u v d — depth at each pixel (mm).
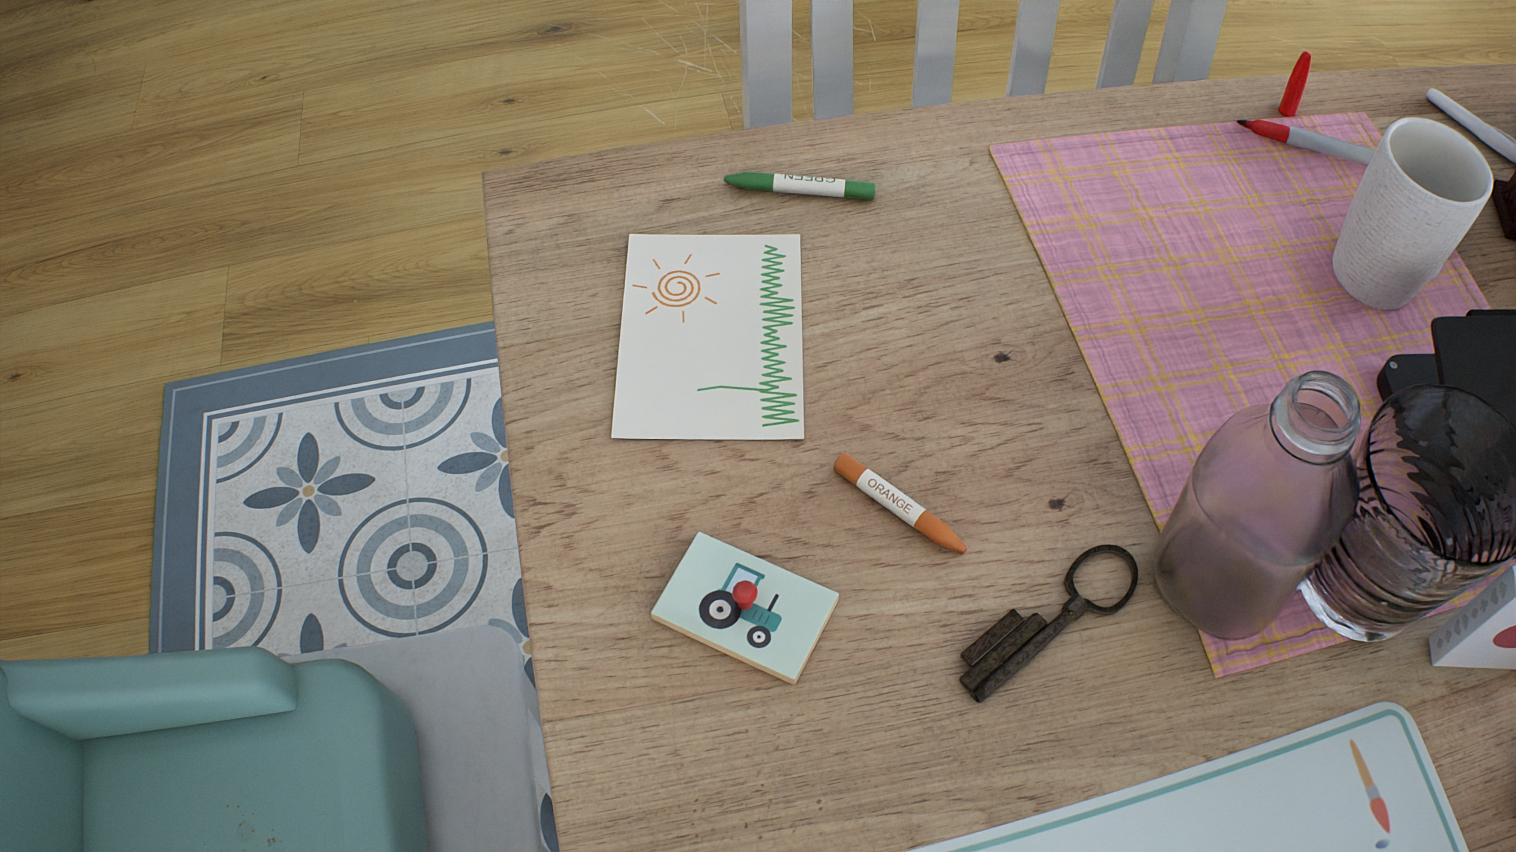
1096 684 573
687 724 563
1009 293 704
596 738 559
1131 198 746
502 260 717
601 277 709
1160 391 665
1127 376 670
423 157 1810
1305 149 776
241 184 1788
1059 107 793
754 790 546
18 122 1899
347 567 1430
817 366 674
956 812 540
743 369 672
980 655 575
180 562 1430
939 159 763
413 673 882
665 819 538
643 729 562
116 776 742
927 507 626
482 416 1549
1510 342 602
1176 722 561
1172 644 584
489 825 820
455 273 1681
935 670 578
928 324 691
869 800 543
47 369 1597
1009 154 765
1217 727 559
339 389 1572
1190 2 895
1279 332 689
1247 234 731
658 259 715
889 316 694
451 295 1660
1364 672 572
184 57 1972
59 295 1673
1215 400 662
